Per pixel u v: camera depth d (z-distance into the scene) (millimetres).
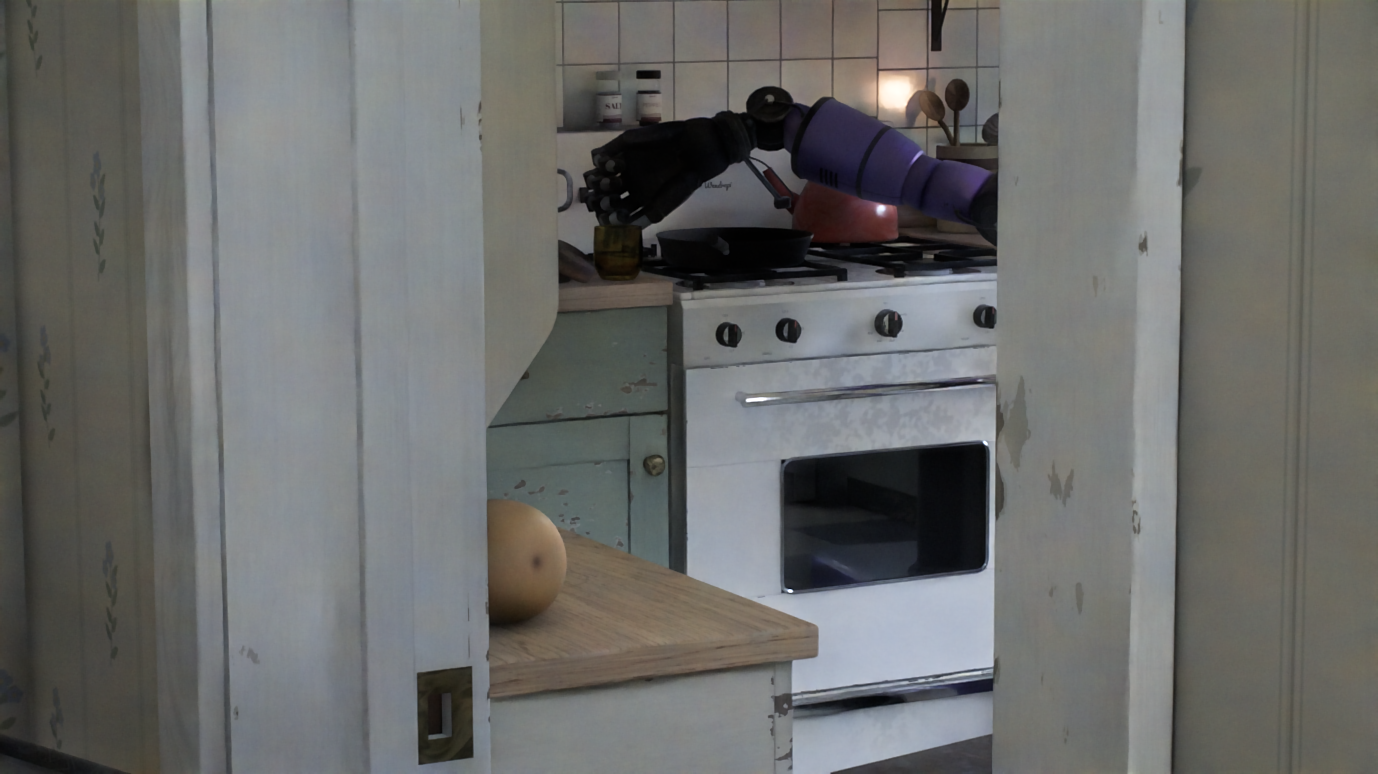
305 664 1900
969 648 5196
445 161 1903
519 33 2318
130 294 2003
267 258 1856
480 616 1959
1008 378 1058
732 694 2477
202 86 1830
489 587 2454
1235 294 971
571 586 2645
